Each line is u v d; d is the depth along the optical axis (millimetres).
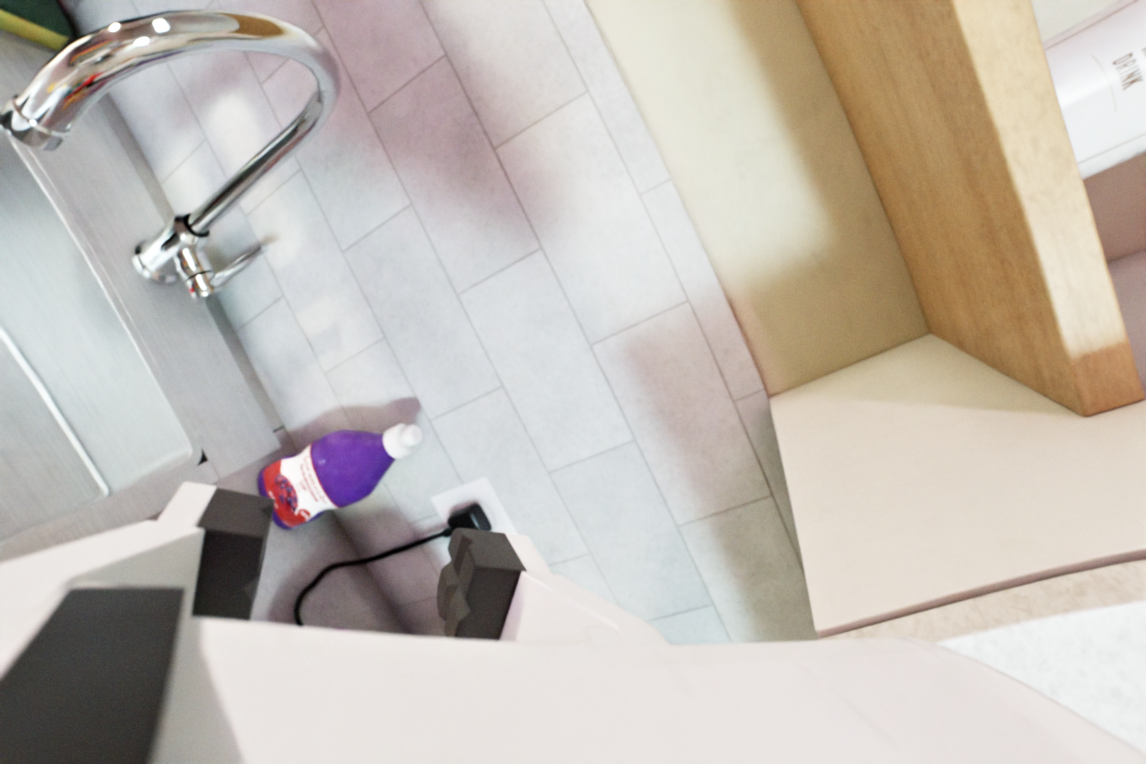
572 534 575
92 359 525
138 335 510
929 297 395
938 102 248
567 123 457
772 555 523
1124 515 177
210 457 536
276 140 462
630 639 78
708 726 51
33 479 519
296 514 560
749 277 464
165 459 537
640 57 434
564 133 460
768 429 489
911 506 243
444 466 593
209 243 595
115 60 280
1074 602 159
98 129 546
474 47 457
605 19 431
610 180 462
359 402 599
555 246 491
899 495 256
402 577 660
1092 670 159
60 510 529
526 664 52
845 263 439
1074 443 222
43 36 522
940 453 270
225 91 533
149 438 536
